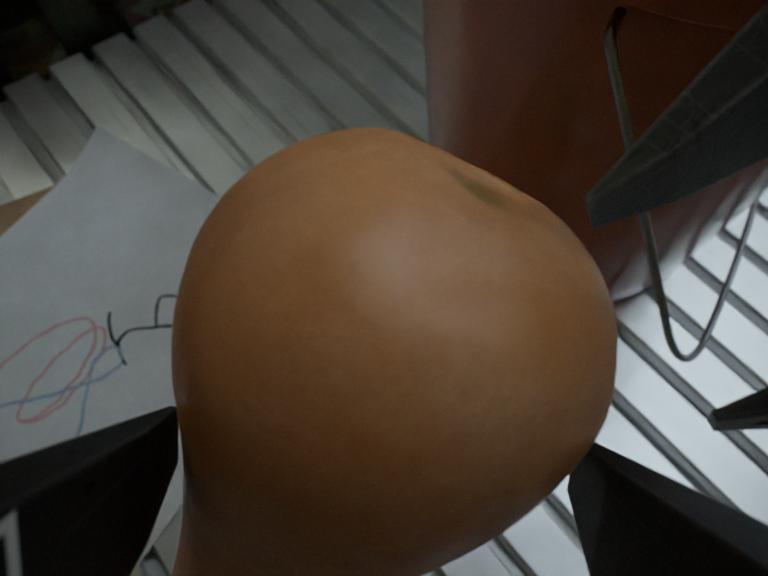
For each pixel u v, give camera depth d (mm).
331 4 562
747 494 365
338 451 74
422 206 78
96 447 84
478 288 76
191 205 451
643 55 221
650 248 249
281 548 88
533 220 90
